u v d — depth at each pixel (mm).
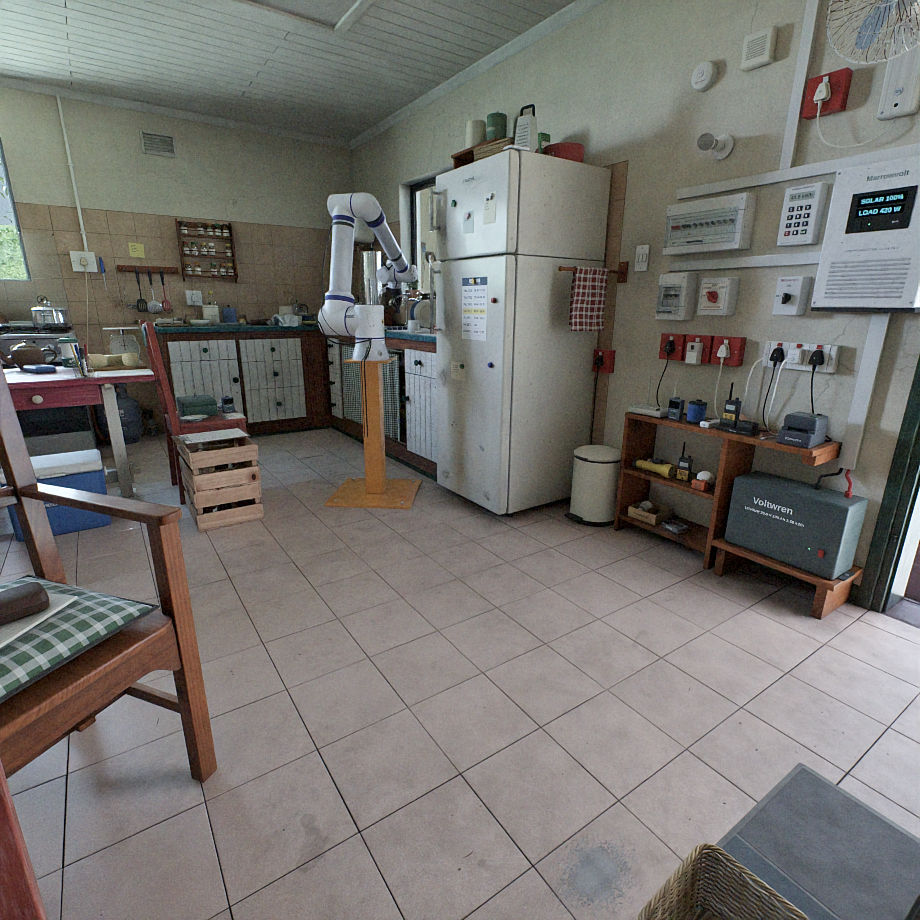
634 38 2376
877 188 1661
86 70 3350
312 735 1363
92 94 3718
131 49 3068
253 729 1381
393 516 2779
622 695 1512
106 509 1070
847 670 1623
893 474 1819
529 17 2695
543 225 2404
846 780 1245
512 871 1039
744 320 2168
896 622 1874
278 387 4426
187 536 2521
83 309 4019
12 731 813
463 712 1444
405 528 2631
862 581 1948
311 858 1061
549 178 2359
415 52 3077
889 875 1032
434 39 2925
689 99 2213
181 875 1027
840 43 1767
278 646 1716
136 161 3984
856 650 1718
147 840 1093
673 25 2221
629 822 1139
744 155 2069
